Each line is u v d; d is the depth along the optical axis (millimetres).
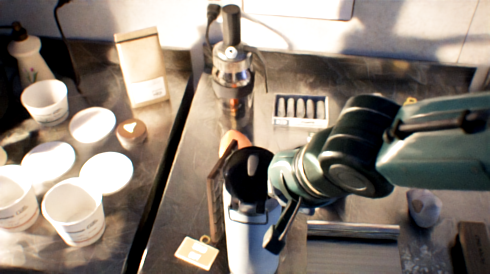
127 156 1047
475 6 1026
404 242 877
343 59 1140
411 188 957
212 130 1067
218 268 848
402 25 1081
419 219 880
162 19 1161
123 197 976
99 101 1163
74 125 1101
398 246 872
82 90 1189
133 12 1159
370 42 1123
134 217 944
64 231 860
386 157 370
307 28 1121
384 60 1127
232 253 777
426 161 340
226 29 934
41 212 954
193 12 1135
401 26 1084
